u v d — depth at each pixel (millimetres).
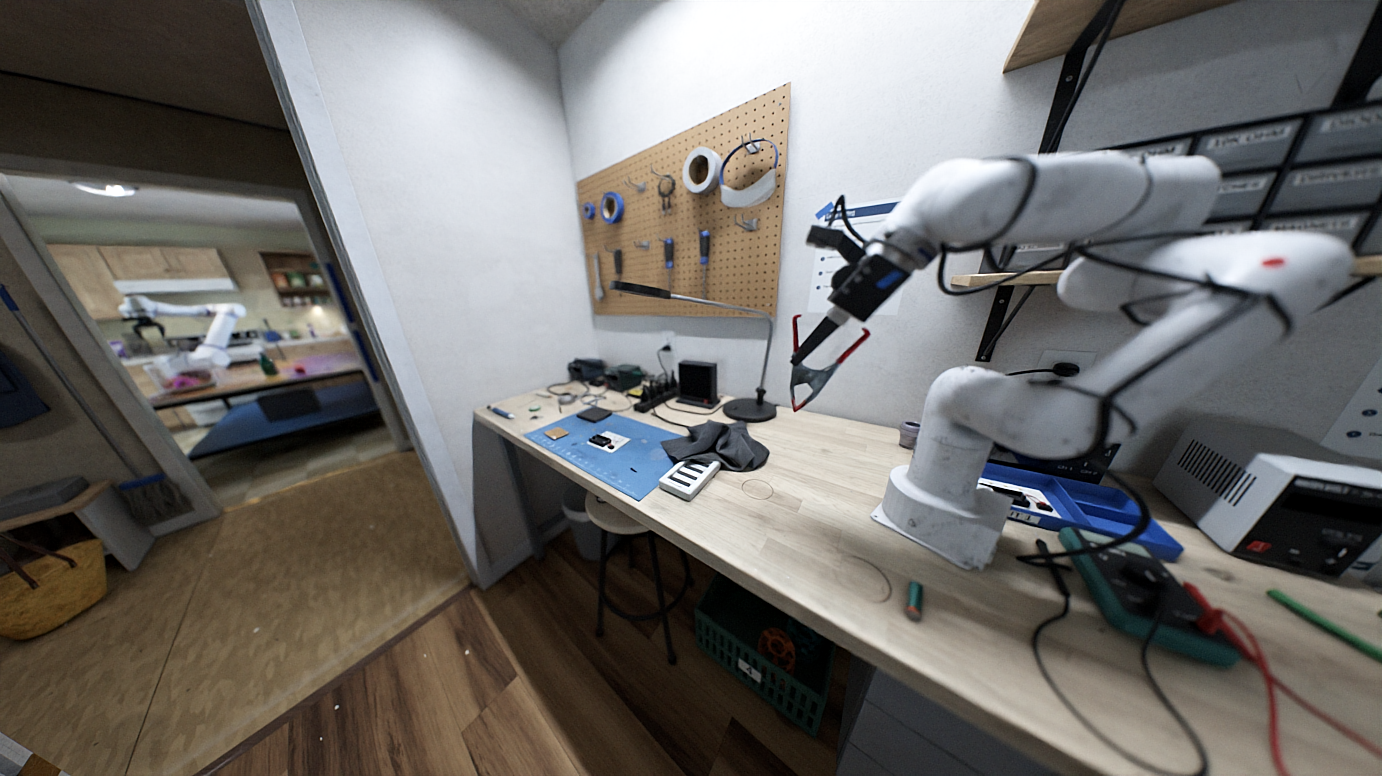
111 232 2862
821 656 939
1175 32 401
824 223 750
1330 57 340
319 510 1779
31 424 1265
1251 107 383
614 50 968
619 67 976
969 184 260
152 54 1121
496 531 1253
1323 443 417
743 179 821
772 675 900
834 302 357
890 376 761
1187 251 260
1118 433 261
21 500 1157
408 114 826
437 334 974
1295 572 341
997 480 551
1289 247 213
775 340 925
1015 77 503
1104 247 322
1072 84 468
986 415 329
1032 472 532
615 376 1162
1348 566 314
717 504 543
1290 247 212
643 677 925
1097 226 258
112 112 1305
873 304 339
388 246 842
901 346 727
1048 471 527
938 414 401
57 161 1217
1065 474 512
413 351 930
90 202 2391
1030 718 250
